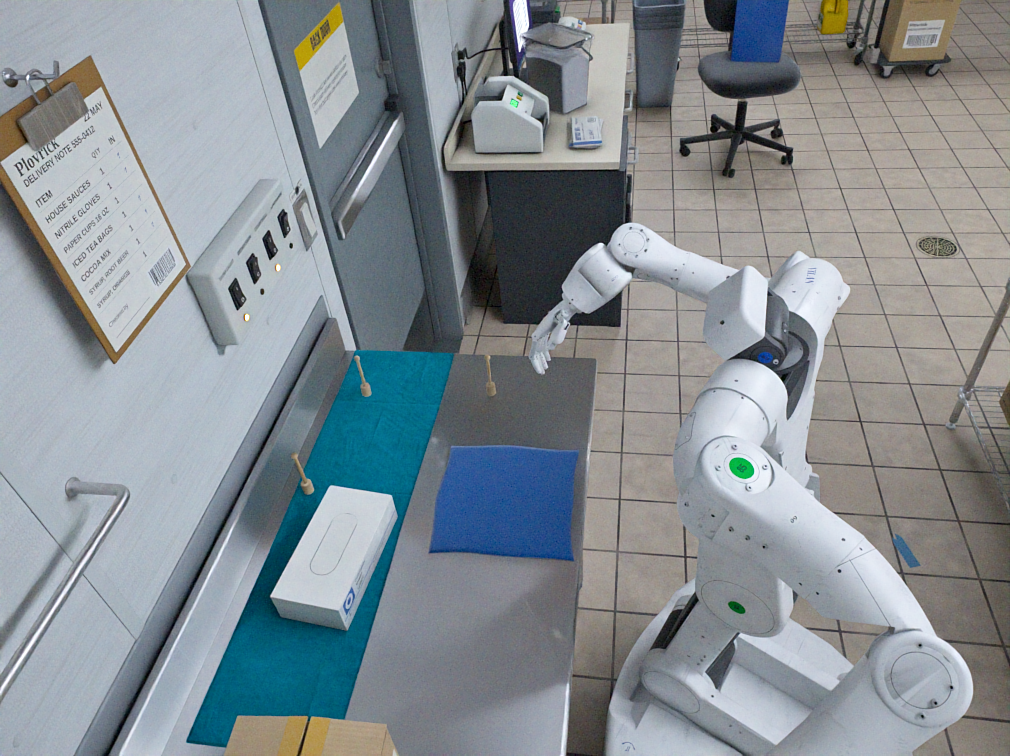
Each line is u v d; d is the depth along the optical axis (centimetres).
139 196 105.4
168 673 115.6
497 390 167.7
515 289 313.3
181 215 121.3
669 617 167.6
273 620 129.9
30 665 93.9
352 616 128.4
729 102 470.5
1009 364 283.4
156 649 118.1
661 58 451.9
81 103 93.6
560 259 300.1
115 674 109.7
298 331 165.3
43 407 94.3
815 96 466.3
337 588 125.9
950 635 208.9
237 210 136.7
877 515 239.4
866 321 308.1
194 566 127.6
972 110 434.9
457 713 115.6
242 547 136.5
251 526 139.4
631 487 255.6
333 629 127.7
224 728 116.8
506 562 134.7
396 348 268.9
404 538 140.4
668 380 292.4
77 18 97.8
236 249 129.4
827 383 284.0
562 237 293.2
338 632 127.2
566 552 135.0
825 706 78.3
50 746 97.8
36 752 95.5
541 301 315.6
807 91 472.5
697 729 159.4
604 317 316.4
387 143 231.2
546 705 115.4
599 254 146.5
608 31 366.3
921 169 392.0
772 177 398.9
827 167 401.7
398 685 119.7
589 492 255.5
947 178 383.3
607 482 258.0
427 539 139.8
